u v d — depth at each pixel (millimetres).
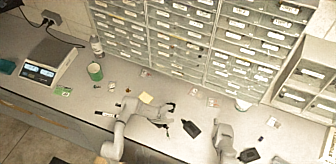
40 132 2453
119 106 1611
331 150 1471
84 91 1673
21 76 1686
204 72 1391
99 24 1416
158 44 1356
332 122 1355
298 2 897
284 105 1405
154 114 1336
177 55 1367
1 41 1857
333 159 1446
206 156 1482
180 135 1540
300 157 1497
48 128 2369
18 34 1894
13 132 2446
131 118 1587
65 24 1826
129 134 1535
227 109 1637
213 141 1392
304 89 1232
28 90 1665
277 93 1327
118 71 1759
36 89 1670
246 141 1535
